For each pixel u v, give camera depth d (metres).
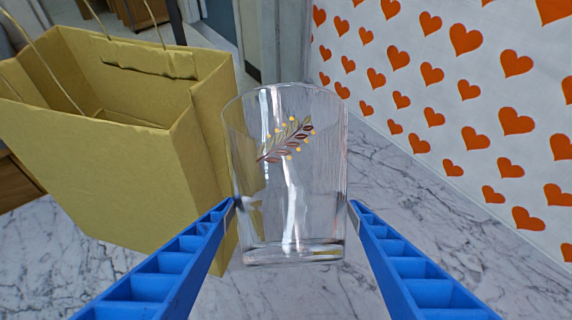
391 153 0.677
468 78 0.494
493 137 0.505
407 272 0.119
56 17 2.940
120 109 0.505
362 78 0.681
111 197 0.399
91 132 0.303
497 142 0.503
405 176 0.635
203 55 0.376
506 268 0.509
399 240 0.134
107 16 2.945
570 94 0.395
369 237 0.140
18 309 0.463
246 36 2.088
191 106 0.303
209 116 0.356
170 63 0.391
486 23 0.436
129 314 0.089
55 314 0.459
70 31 0.412
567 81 0.391
